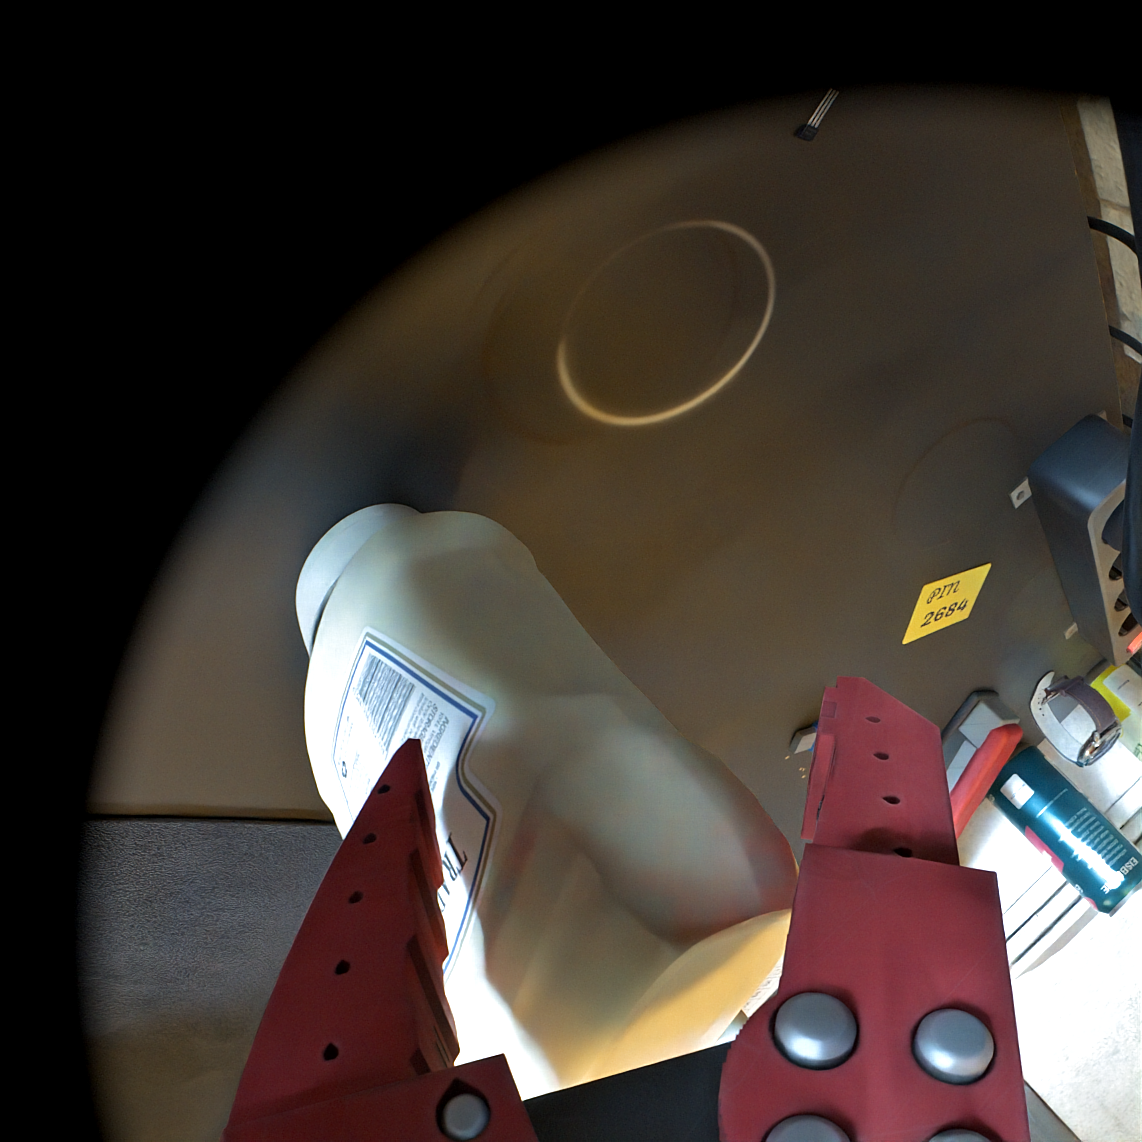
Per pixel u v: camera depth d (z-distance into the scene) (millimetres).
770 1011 54
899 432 240
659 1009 97
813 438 215
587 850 85
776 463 214
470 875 95
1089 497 309
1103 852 652
